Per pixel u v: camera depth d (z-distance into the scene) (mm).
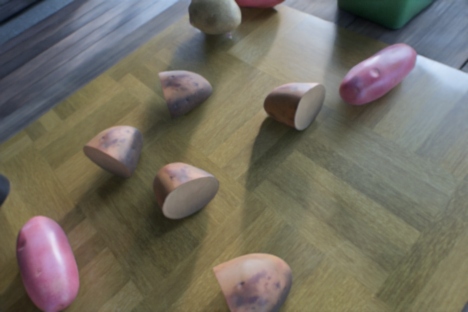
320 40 475
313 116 389
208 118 431
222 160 388
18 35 2184
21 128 494
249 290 251
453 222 299
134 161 381
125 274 332
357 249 302
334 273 295
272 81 447
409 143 354
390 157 348
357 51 448
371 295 279
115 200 385
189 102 416
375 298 277
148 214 366
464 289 269
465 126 352
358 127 378
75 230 373
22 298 339
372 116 383
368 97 369
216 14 472
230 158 388
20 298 339
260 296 252
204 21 489
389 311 270
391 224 309
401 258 291
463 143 341
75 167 427
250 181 365
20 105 1743
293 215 333
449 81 390
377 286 282
